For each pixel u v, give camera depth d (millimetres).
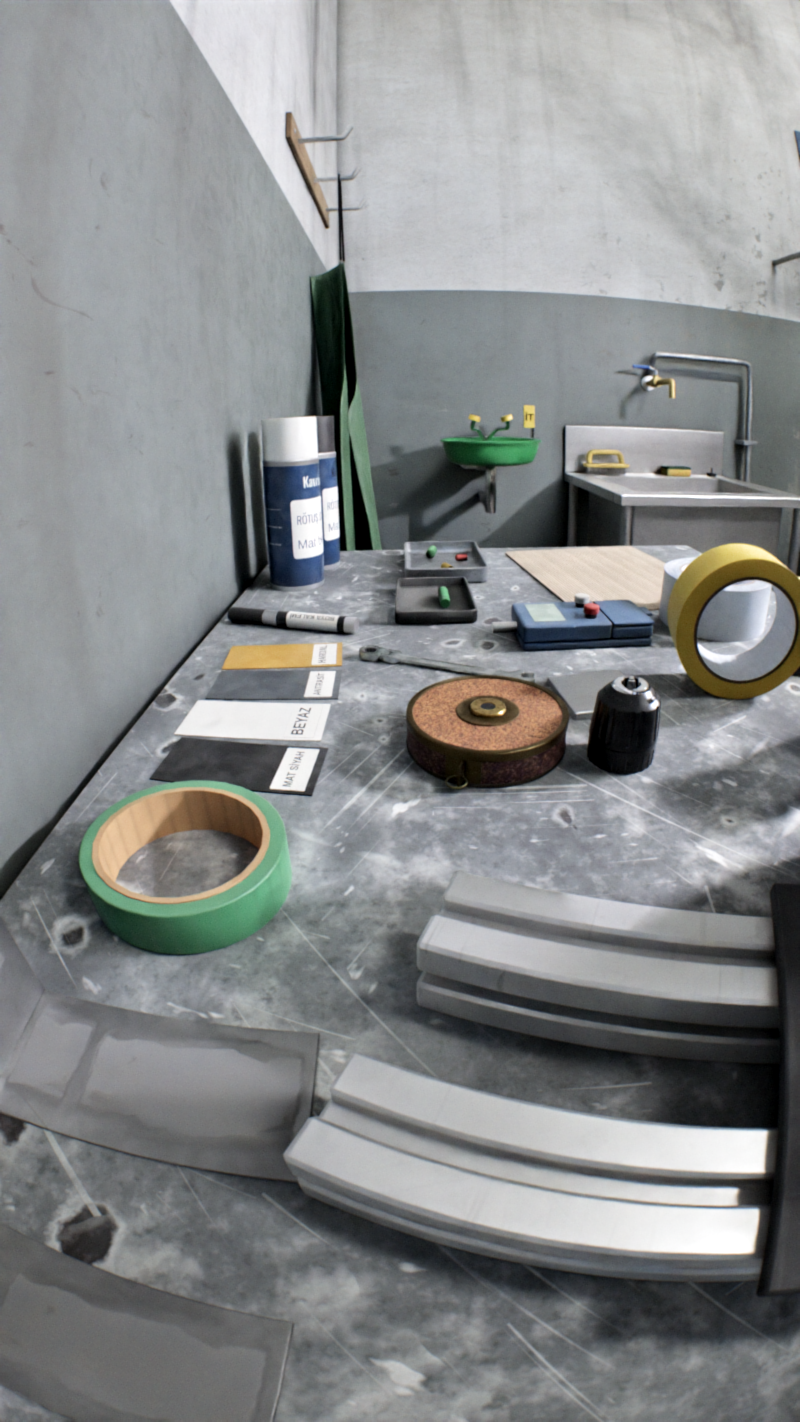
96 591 354
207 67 463
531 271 1785
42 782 272
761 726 341
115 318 365
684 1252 51
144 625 428
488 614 589
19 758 255
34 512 283
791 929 137
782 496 1430
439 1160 92
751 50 1471
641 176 1674
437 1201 77
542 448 1938
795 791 269
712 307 1789
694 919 158
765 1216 53
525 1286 65
